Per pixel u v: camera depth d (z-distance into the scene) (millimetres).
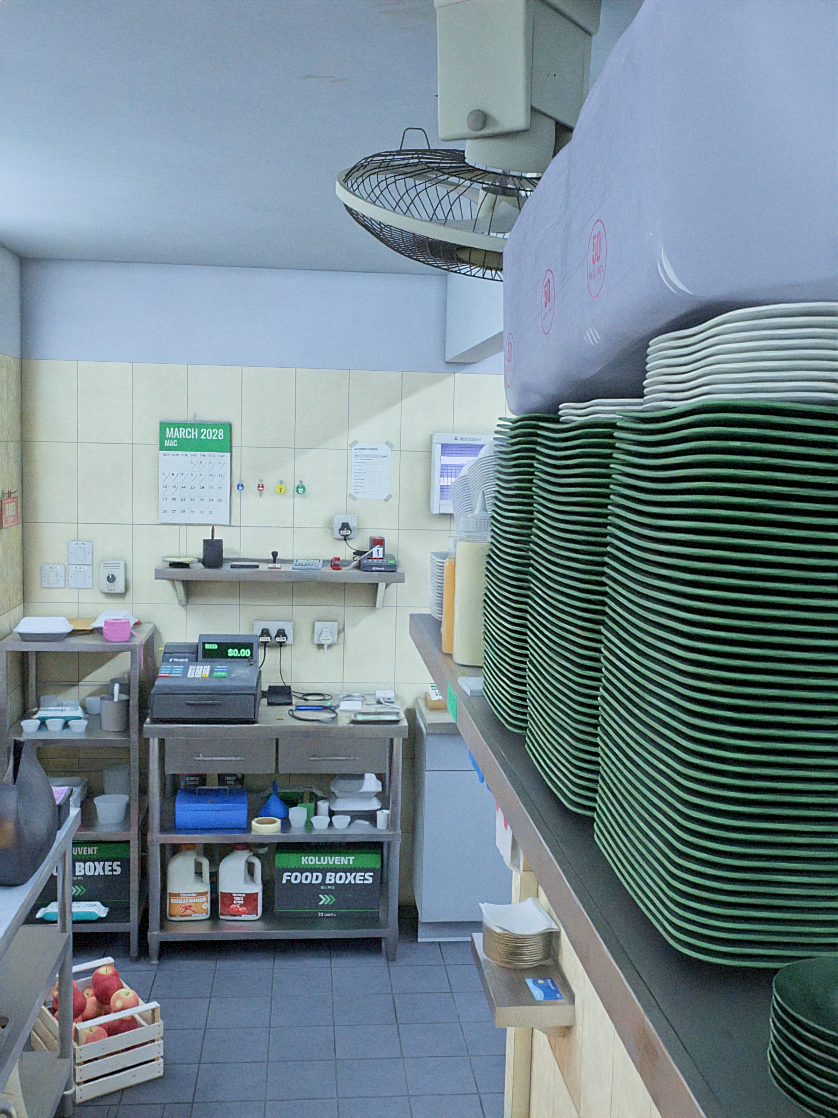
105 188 2918
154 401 4243
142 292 4198
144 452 4259
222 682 3950
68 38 1809
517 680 1205
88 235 3625
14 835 2477
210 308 4228
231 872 4055
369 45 1804
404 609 4418
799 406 646
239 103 2138
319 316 4270
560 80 1528
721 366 683
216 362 4250
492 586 1353
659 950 735
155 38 1798
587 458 926
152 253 3954
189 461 4266
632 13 1641
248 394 4274
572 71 1553
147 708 4325
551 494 1045
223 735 3895
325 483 4337
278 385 4282
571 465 1000
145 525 4287
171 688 3916
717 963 678
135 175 2761
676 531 786
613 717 853
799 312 649
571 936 829
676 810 709
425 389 4337
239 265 4179
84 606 4297
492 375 4356
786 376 649
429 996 3807
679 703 704
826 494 654
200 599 4337
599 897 819
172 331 4223
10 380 4036
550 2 1475
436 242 1669
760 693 665
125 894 4104
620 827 822
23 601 4274
